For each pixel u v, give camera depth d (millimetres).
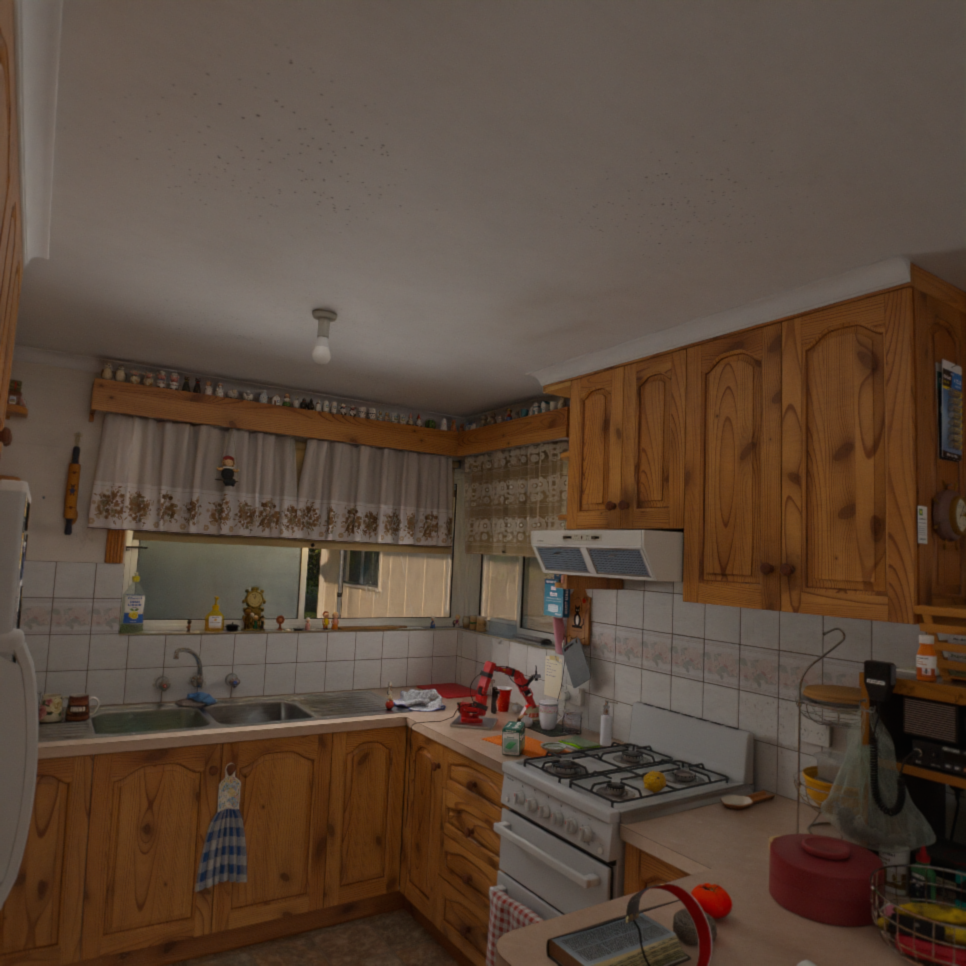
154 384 3220
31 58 1088
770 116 1200
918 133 1219
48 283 2159
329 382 3337
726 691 2456
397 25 1030
